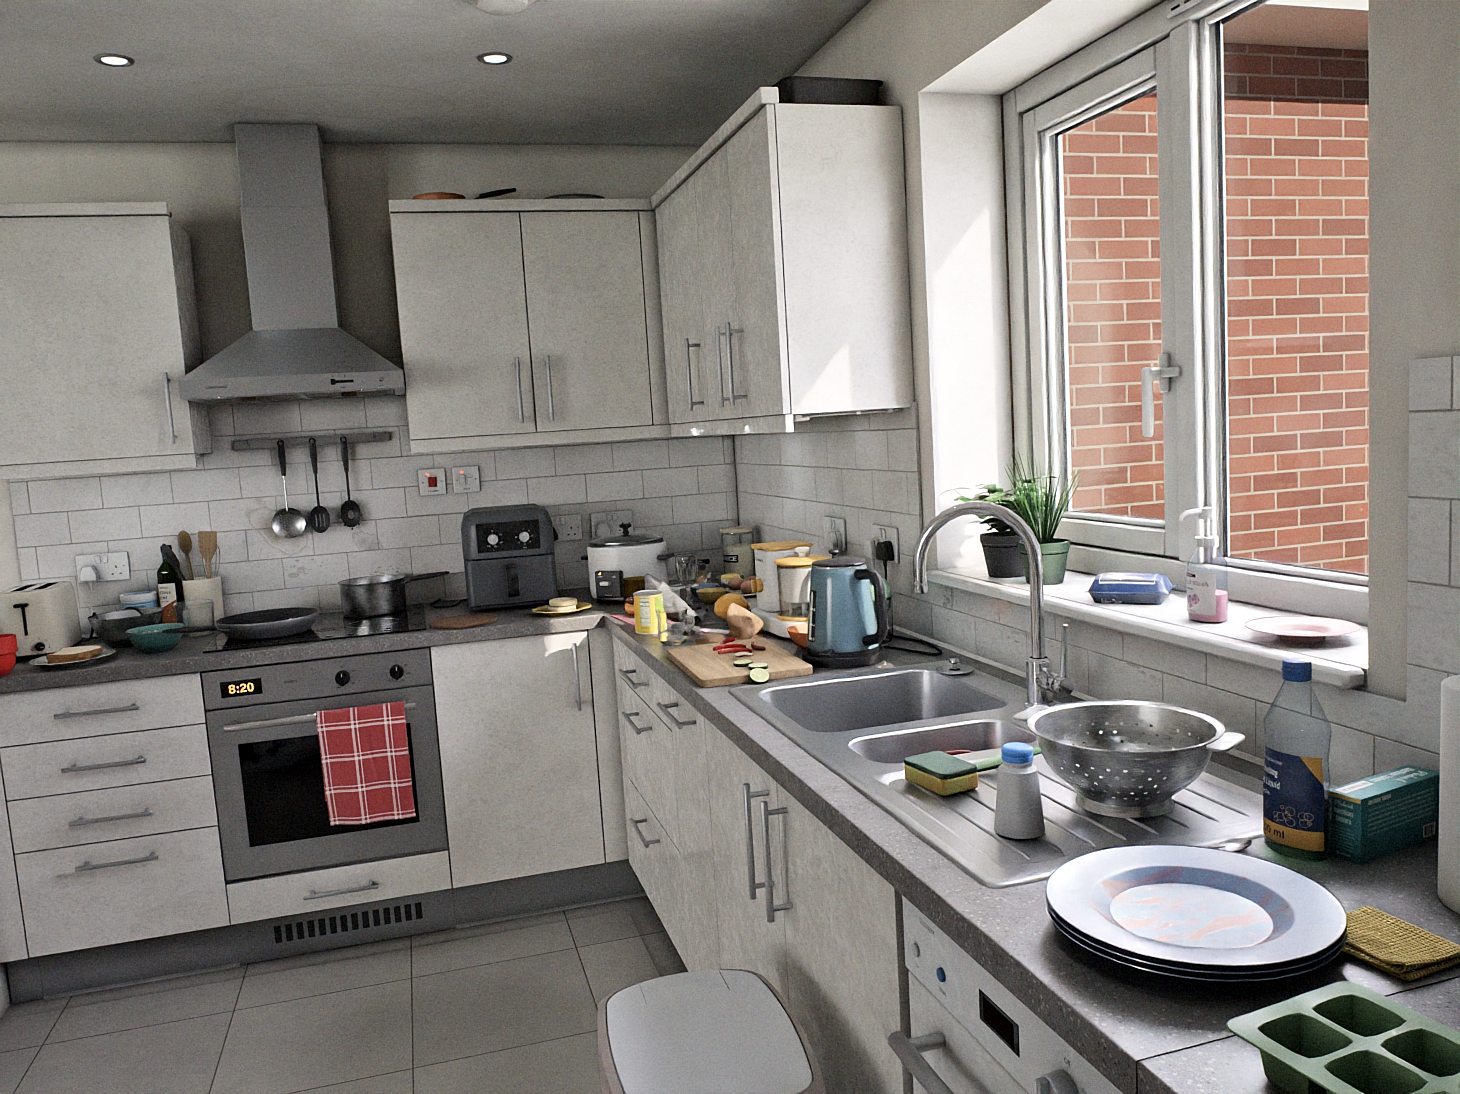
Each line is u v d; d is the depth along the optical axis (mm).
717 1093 1372
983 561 2504
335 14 2421
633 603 3090
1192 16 1833
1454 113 1185
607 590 3341
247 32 2489
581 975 2907
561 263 3355
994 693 2009
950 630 2420
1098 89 2107
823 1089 1391
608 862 3346
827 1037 1649
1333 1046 819
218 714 2937
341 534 3545
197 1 2301
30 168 3216
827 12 2596
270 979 2985
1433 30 1199
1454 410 1208
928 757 1570
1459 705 1046
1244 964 926
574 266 3367
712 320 2896
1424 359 1238
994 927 1103
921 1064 1210
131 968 2993
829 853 1568
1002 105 2416
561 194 3422
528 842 3205
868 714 2210
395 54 2694
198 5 2321
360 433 3519
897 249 2463
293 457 3483
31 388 2989
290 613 3308
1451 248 1204
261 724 2912
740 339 2676
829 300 2429
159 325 3063
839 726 2193
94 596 3359
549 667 3175
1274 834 1234
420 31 2554
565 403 3397
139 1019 2807
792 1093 1372
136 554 3382
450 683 3101
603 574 3340
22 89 2758
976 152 2408
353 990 2898
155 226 3037
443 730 3107
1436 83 1202
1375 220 1294
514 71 2876
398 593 3411
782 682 2192
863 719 2207
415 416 3277
